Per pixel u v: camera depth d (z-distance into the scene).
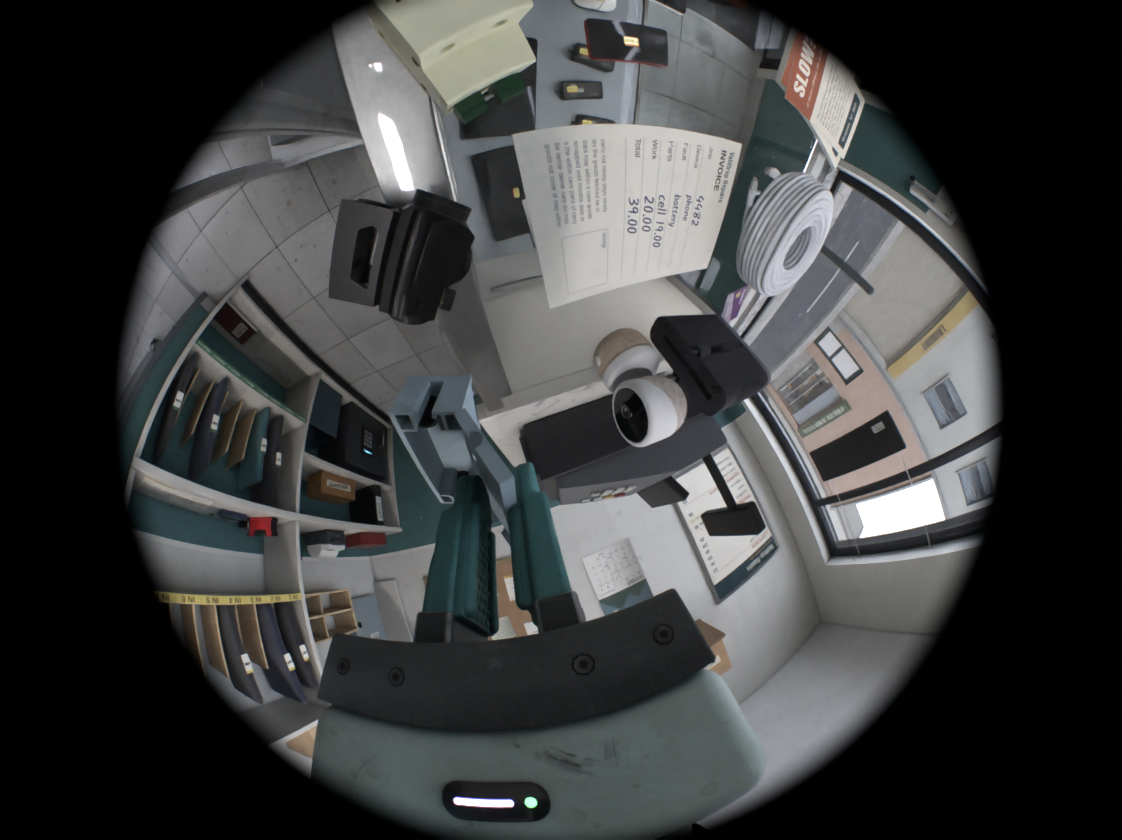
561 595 0.050
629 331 0.259
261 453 0.436
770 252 0.152
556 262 0.168
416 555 1.104
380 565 1.043
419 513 1.235
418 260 0.092
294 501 0.526
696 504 1.234
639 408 0.220
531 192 0.114
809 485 0.990
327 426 0.874
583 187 0.119
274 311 0.553
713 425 0.393
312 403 0.765
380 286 0.096
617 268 0.191
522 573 0.059
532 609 0.051
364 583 0.896
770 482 1.245
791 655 0.582
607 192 0.126
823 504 0.863
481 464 0.107
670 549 1.122
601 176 0.114
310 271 0.555
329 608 0.568
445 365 1.392
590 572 1.084
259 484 0.446
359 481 1.029
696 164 0.110
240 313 0.382
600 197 0.128
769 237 0.142
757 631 0.762
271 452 0.504
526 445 0.388
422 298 0.110
